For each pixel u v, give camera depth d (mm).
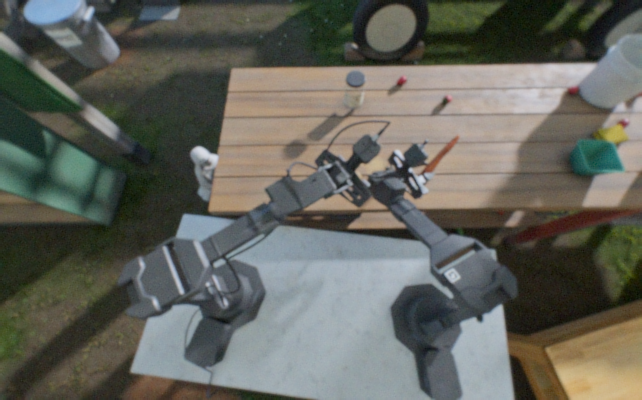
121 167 1882
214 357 716
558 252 1642
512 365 1415
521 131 939
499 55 2287
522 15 2483
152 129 2006
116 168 1879
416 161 622
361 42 2075
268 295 814
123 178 1822
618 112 970
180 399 1363
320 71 1050
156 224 1721
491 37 2372
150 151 1932
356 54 2201
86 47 2067
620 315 1289
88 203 1551
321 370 738
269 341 766
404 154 644
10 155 1171
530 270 1601
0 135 1135
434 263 455
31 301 1546
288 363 745
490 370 737
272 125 953
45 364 1425
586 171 821
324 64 2254
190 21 2469
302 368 740
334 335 771
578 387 1005
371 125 952
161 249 425
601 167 861
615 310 1355
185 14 2506
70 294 1559
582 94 992
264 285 823
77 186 1484
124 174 1831
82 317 1512
